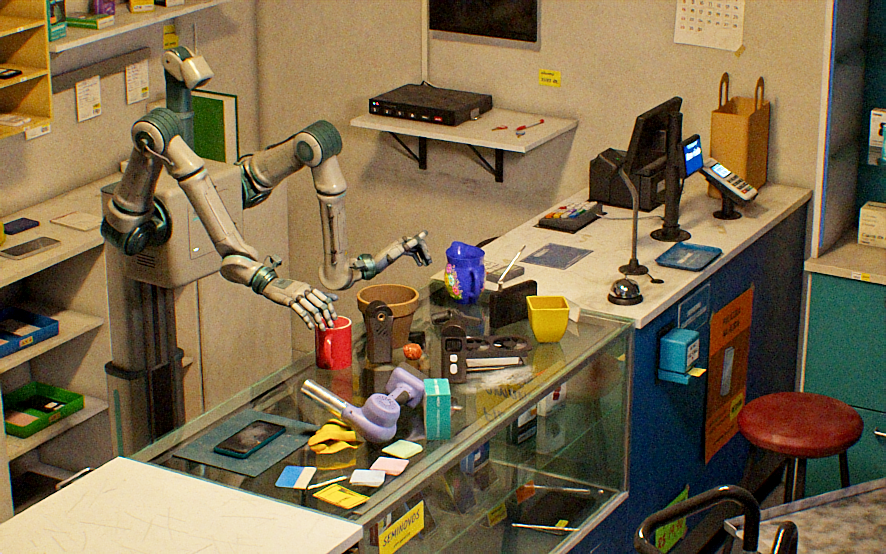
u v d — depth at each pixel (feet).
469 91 18.999
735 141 16.833
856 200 17.163
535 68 18.529
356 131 19.861
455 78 19.037
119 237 13.425
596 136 18.410
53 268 17.146
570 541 13.868
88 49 17.734
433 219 19.696
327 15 19.605
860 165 17.039
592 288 14.819
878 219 16.622
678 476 15.641
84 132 17.903
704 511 16.392
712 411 16.067
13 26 15.720
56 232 16.646
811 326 16.520
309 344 21.068
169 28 18.778
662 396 14.979
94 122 18.009
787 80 17.201
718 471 16.531
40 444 17.970
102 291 16.906
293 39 19.921
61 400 17.273
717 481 16.556
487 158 19.130
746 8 17.192
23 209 17.294
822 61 16.966
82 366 17.335
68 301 17.173
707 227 16.290
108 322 16.984
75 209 17.291
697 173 17.857
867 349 16.305
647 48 17.838
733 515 15.156
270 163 14.225
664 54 17.765
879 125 16.458
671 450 15.381
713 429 16.168
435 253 19.813
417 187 19.677
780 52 17.152
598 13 17.991
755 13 17.162
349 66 19.657
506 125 18.247
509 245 15.815
